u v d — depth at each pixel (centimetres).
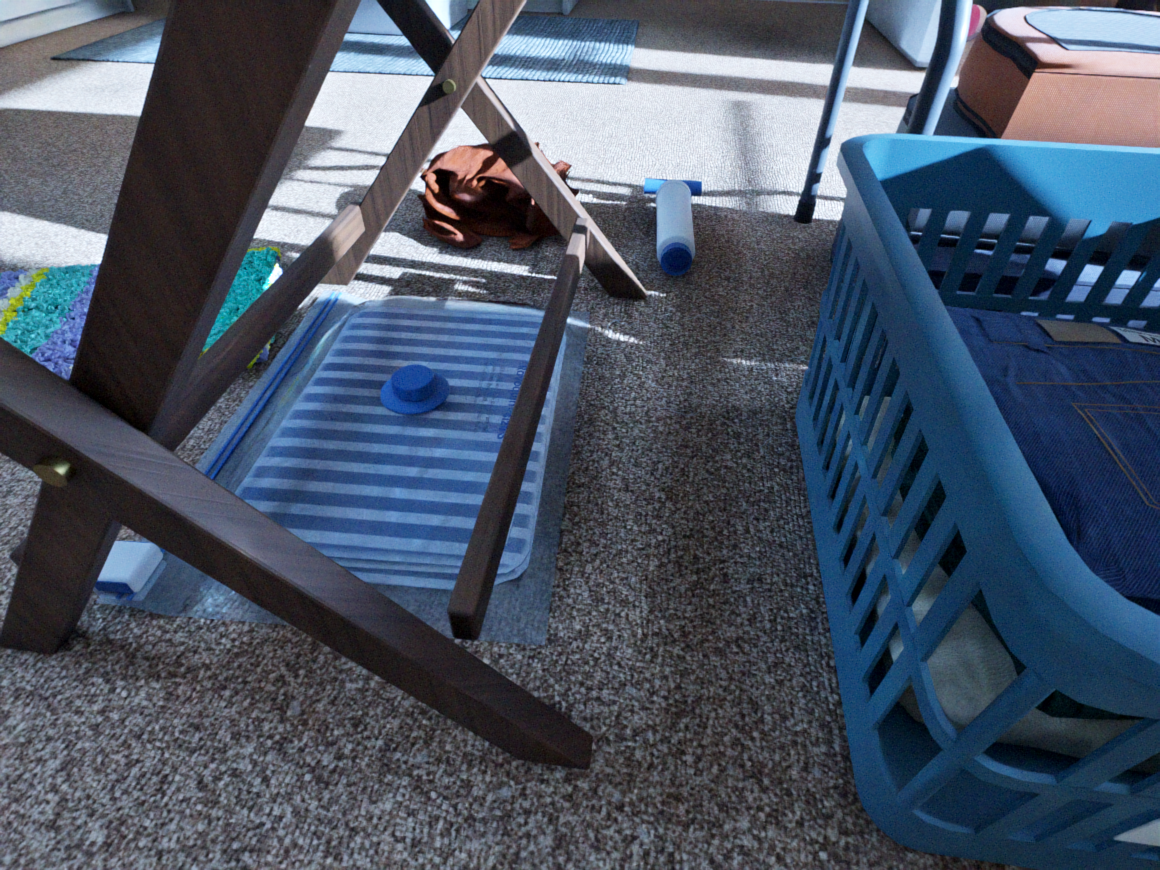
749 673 43.0
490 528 38.5
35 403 22.9
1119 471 34.2
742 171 108.6
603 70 152.8
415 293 78.2
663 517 52.9
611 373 67.0
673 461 57.6
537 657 43.7
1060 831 29.9
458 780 37.9
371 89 140.7
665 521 52.6
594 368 67.6
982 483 22.6
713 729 40.3
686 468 57.0
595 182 104.3
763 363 68.7
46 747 39.0
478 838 35.7
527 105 133.8
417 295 77.9
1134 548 30.9
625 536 51.4
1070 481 34.2
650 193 96.7
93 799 36.9
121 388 24.3
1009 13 64.3
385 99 135.5
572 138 119.4
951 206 50.0
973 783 37.6
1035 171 47.7
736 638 44.9
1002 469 22.4
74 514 30.9
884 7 185.0
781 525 52.4
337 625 30.0
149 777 37.8
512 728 35.5
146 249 19.9
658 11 209.3
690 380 66.3
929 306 30.3
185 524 25.8
